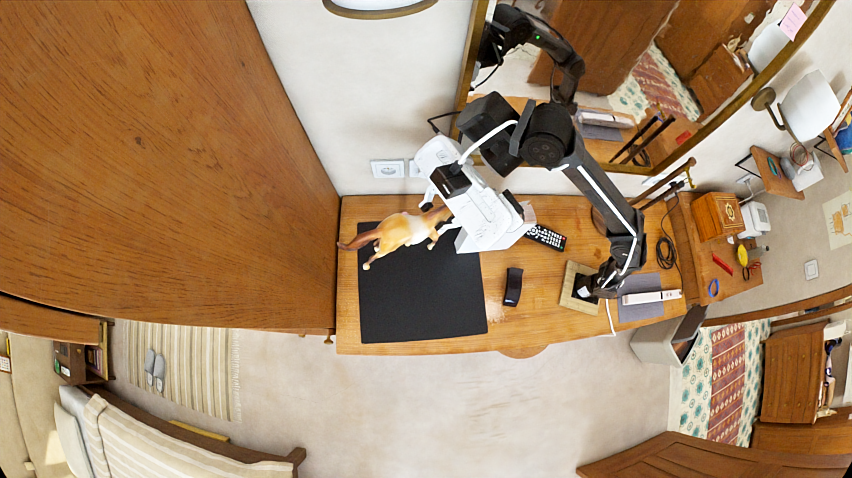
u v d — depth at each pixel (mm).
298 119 519
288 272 484
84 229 102
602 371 1408
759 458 388
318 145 621
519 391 1376
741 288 726
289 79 423
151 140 167
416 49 390
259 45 328
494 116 349
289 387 1331
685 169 521
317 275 651
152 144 169
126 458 612
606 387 1374
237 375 1322
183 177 217
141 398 1159
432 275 807
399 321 762
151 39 136
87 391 829
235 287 311
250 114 338
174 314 196
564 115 332
